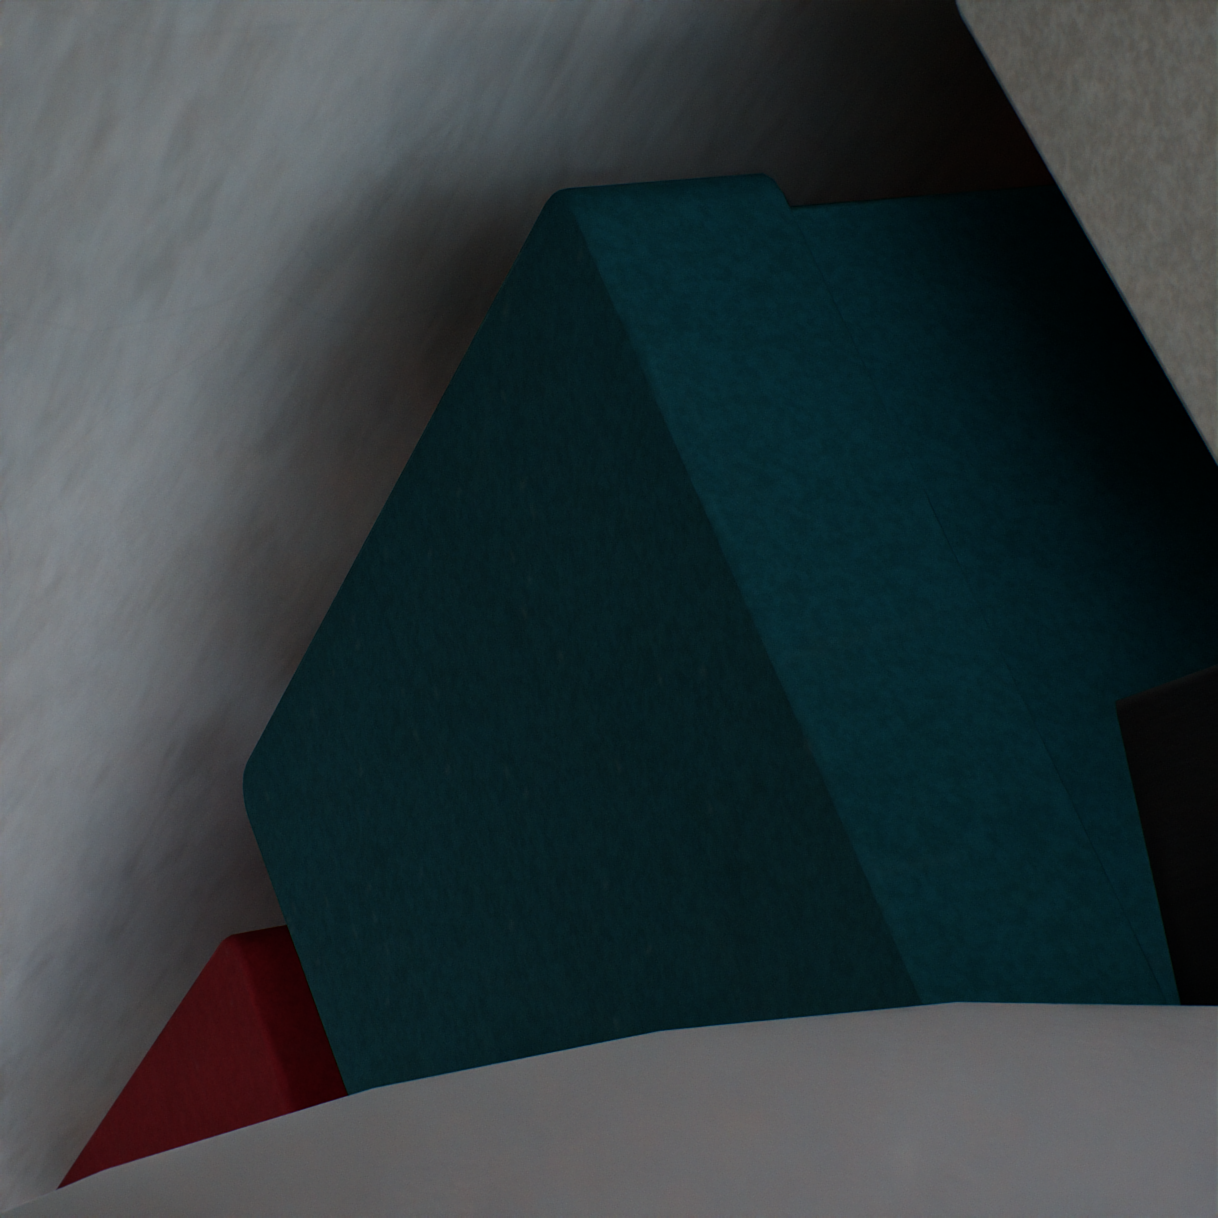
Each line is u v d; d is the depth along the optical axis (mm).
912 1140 60
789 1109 62
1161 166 390
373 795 506
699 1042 66
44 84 477
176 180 507
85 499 573
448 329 568
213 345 547
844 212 456
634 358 426
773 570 413
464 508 470
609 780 444
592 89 525
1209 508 450
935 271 456
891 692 409
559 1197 61
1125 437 451
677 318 429
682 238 437
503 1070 67
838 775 399
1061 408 450
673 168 551
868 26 537
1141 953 401
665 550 425
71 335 531
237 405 565
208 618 622
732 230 441
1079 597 433
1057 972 395
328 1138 65
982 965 392
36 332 527
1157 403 457
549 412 446
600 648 442
